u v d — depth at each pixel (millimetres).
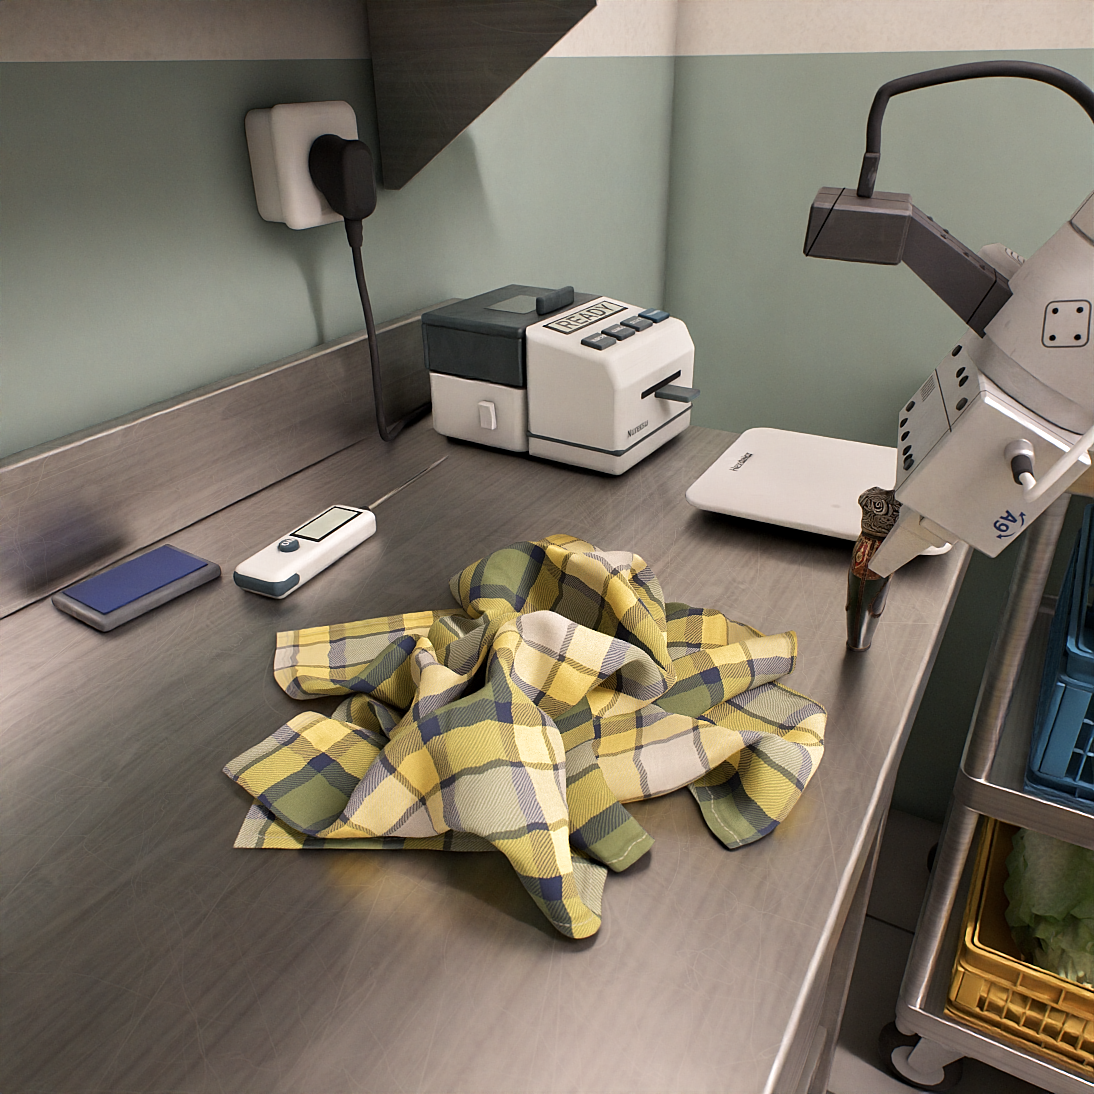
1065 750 864
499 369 742
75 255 570
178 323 647
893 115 1136
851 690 484
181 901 368
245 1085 301
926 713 1467
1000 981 1013
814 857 384
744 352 1363
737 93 1215
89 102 556
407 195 828
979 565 1322
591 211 1132
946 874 958
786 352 1331
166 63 594
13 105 519
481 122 898
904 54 1103
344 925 357
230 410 676
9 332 546
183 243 636
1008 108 1074
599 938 350
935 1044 1090
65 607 559
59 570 584
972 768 890
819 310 1282
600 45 1060
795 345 1320
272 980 336
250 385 687
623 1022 319
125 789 426
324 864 384
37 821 408
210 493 677
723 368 1390
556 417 731
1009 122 1079
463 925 356
